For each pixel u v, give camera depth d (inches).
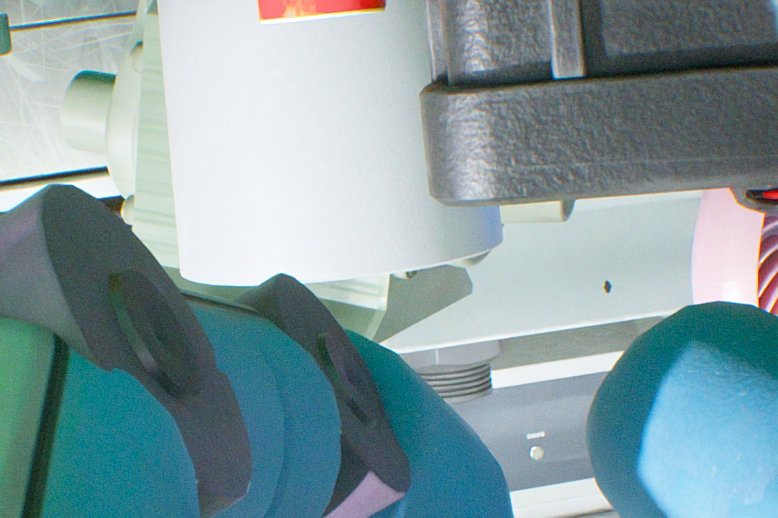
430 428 5.39
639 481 6.03
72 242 3.74
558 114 8.93
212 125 18.18
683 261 47.64
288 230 18.00
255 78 17.81
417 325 46.56
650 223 47.29
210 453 3.82
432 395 5.58
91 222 3.90
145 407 3.54
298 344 4.91
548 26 8.90
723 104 8.80
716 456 5.78
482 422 135.62
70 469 3.21
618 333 143.11
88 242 3.82
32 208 3.72
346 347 5.34
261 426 4.31
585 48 8.91
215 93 18.07
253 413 4.27
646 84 8.84
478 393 85.05
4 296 3.62
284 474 4.51
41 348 3.47
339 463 4.87
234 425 4.04
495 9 9.01
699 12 8.86
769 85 8.74
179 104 18.54
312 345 5.04
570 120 8.93
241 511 4.31
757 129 8.80
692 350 5.99
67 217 3.79
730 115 8.80
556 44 8.89
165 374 3.76
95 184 45.47
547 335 145.31
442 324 46.68
